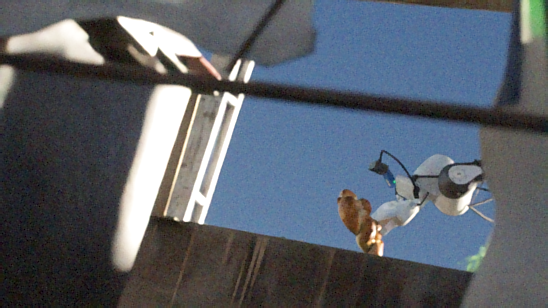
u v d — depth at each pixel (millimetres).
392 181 3358
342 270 2455
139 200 1580
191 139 14848
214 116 14857
